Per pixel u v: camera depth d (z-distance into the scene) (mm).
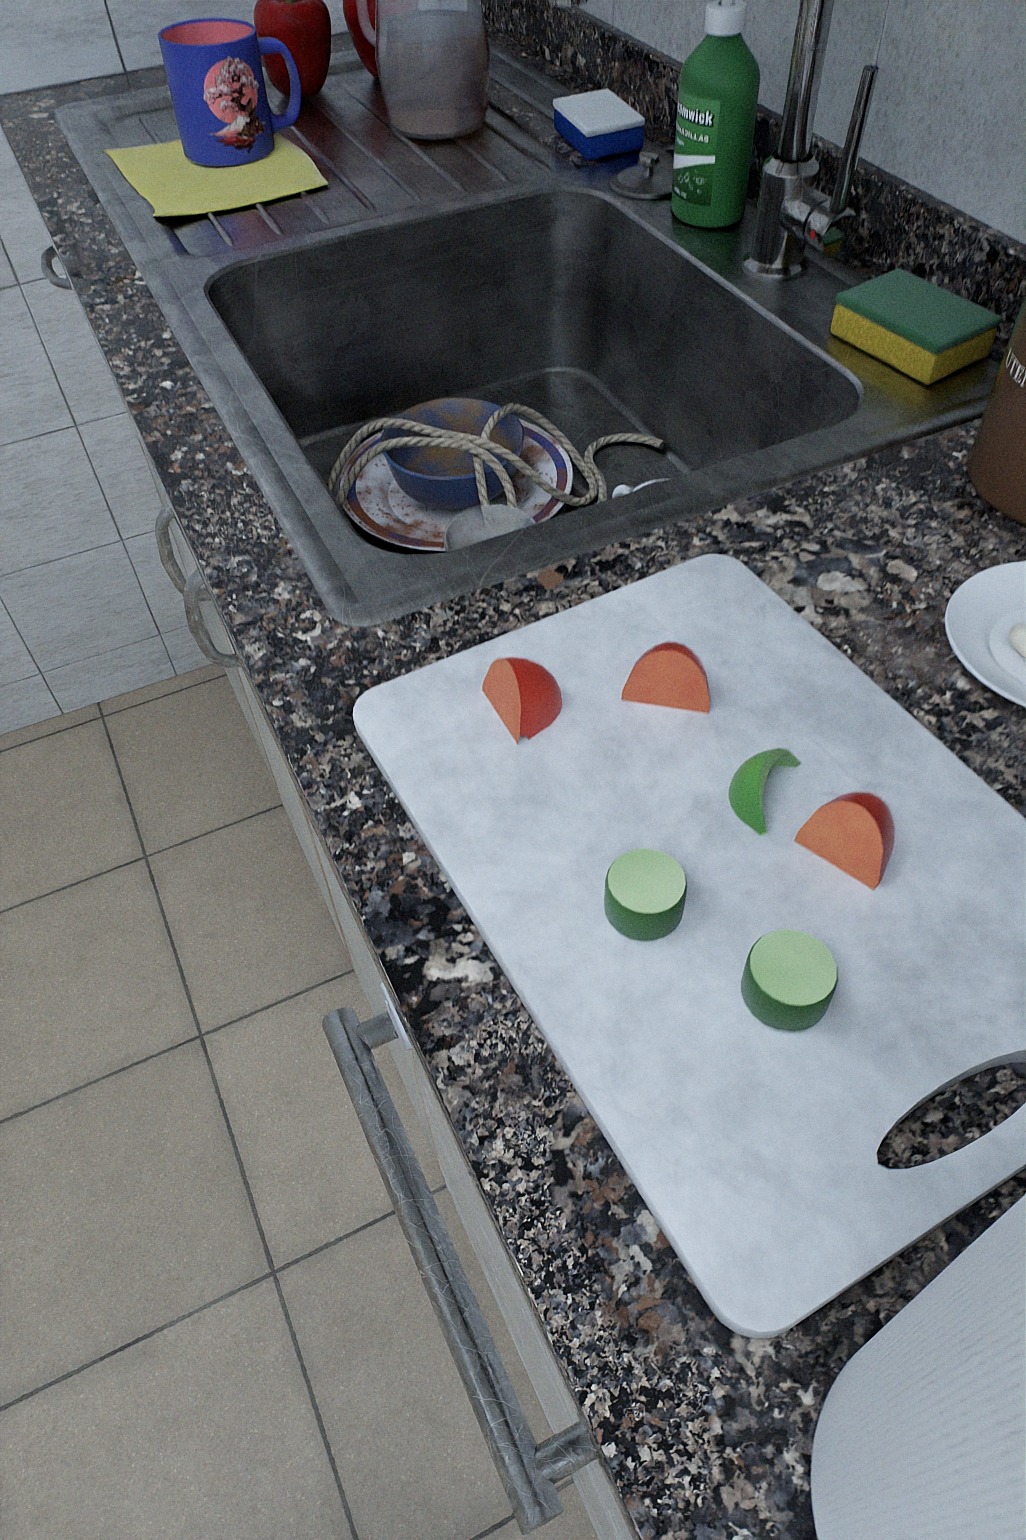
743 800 467
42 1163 1295
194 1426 1109
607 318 1000
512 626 577
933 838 462
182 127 1000
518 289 1002
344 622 583
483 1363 516
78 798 1672
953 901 441
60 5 1137
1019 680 531
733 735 505
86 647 1720
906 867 453
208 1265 1212
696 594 572
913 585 588
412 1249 557
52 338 1368
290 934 1496
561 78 1145
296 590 603
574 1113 399
